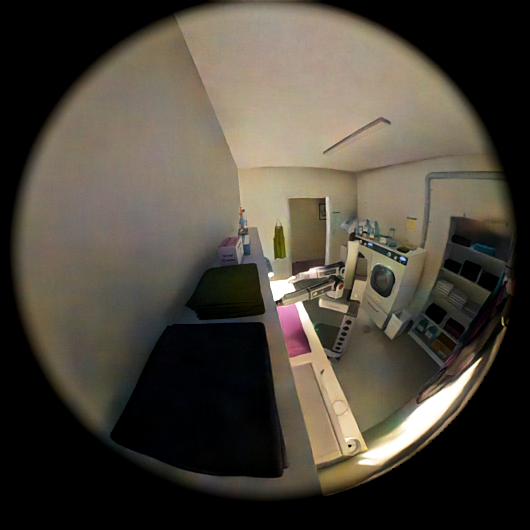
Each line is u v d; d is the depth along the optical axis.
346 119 0.783
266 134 1.221
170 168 0.308
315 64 0.291
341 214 3.091
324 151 1.680
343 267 1.348
